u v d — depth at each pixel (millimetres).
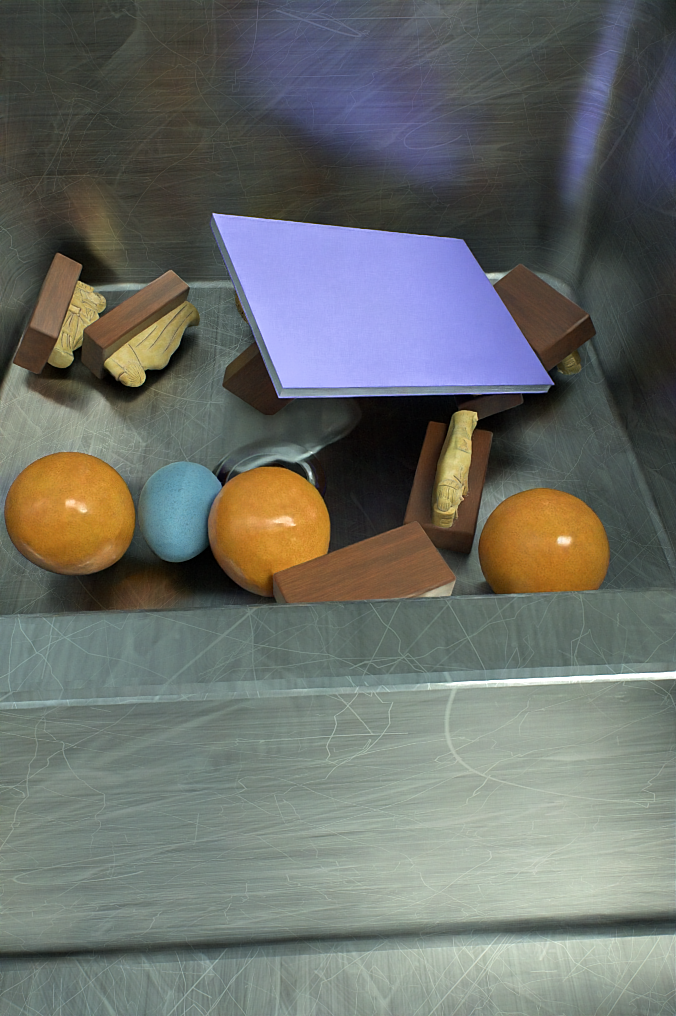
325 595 445
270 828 251
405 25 571
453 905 342
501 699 187
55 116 608
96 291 724
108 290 724
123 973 376
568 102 618
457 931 382
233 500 466
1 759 200
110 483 481
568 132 635
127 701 179
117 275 719
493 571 462
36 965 377
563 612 190
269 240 550
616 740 209
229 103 607
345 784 225
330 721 192
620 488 569
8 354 658
